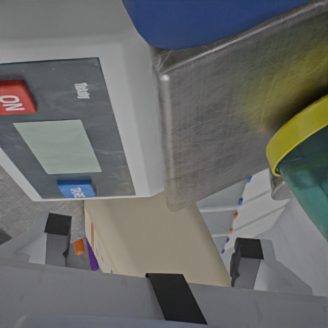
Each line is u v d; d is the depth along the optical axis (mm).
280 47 306
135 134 391
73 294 220
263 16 158
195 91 309
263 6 153
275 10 157
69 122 364
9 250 248
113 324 108
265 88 350
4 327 202
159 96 305
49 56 289
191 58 282
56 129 374
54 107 344
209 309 223
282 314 225
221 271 667
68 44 282
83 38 281
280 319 223
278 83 352
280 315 225
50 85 317
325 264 1940
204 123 357
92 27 281
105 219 672
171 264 662
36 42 281
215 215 1950
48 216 274
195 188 482
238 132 402
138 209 676
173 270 660
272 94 364
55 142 395
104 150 414
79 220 774
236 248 280
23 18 284
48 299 216
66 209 711
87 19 282
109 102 340
